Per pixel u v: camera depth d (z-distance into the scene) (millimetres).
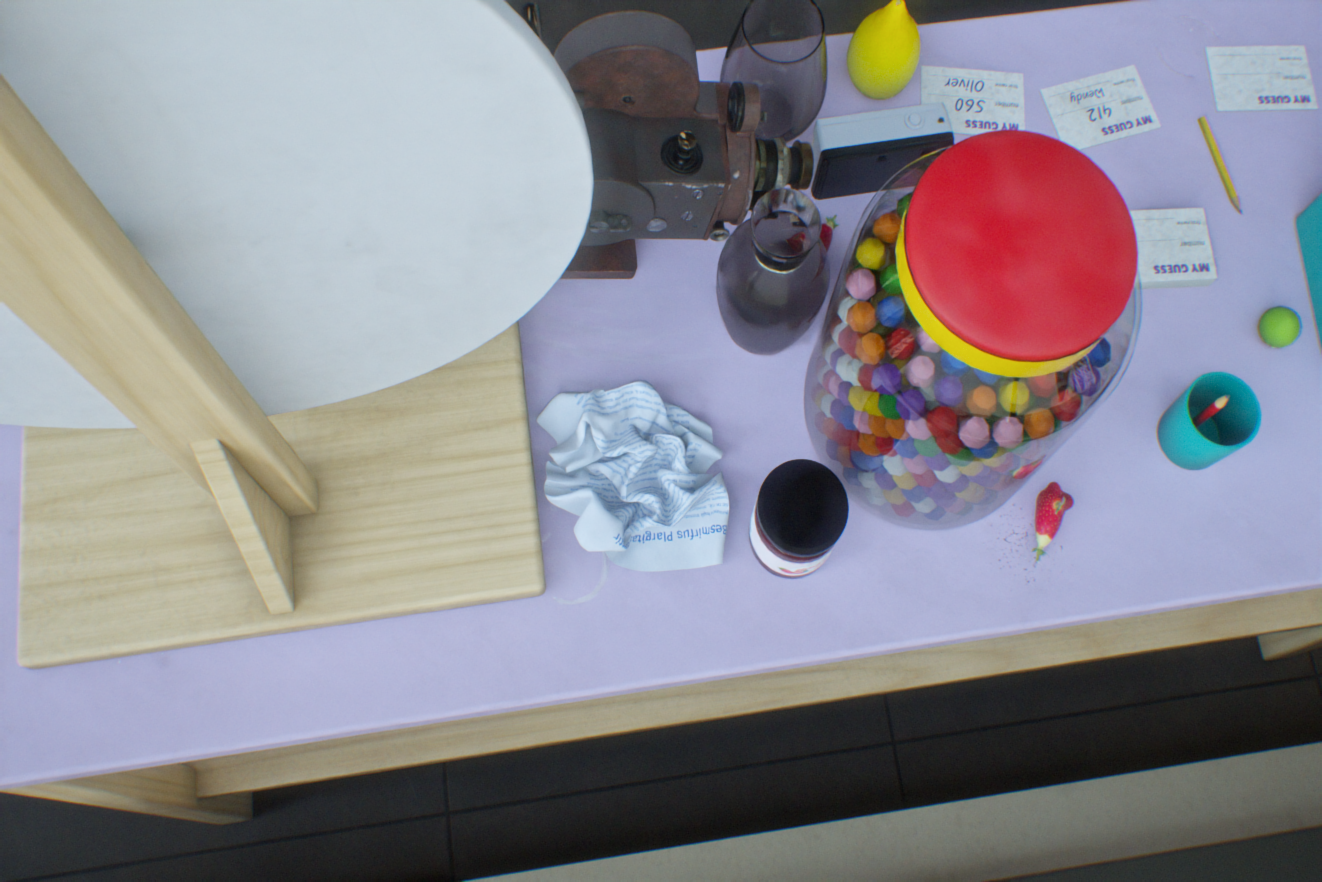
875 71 1009
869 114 984
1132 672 1683
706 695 1438
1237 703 1674
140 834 1585
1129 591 937
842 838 1175
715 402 974
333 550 899
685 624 920
